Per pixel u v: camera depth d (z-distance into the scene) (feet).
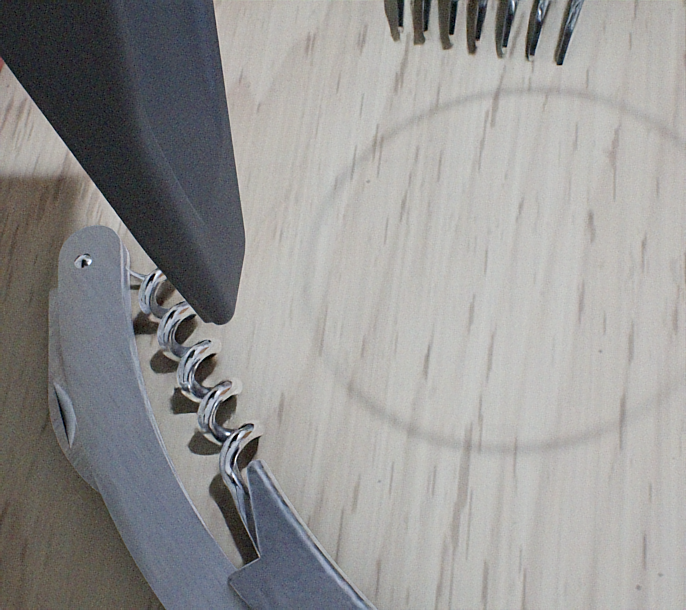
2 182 0.851
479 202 0.764
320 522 0.682
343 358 0.730
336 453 0.701
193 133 0.449
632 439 0.669
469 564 0.654
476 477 0.677
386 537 0.670
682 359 0.686
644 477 0.658
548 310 0.718
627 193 0.746
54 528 0.713
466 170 0.778
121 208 0.422
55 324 0.760
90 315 0.751
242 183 0.809
